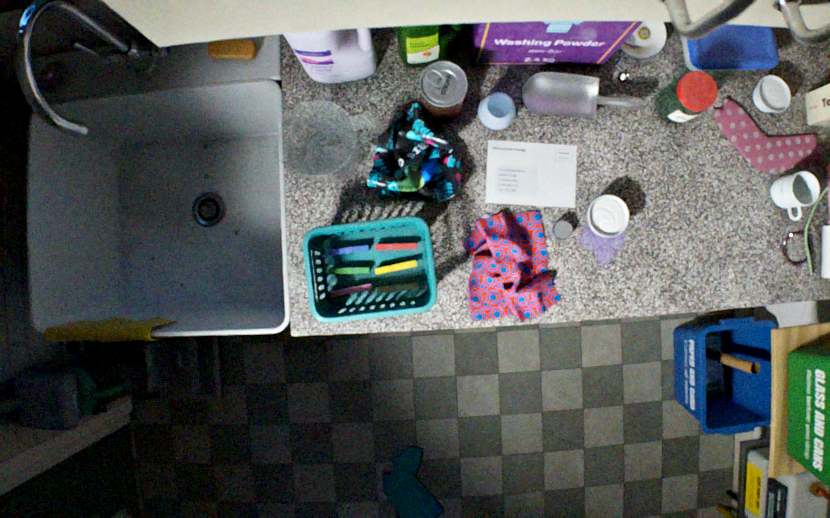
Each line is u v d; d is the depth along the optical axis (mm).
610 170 902
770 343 1538
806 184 865
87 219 1129
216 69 951
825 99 850
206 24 334
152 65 942
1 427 1125
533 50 836
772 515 1287
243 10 320
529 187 901
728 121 898
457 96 794
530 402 1778
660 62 910
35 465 1246
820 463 1007
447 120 882
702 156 903
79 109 991
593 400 1777
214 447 1773
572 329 1787
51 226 1006
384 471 1770
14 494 1143
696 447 1770
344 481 1769
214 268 1247
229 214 1252
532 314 891
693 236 898
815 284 894
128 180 1255
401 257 893
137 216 1252
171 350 1710
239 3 310
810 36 294
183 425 1776
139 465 1770
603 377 1780
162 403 1779
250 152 1257
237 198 1253
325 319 819
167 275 1247
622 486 1765
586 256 897
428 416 1777
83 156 1120
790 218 899
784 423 1160
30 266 938
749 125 899
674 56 910
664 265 896
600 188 901
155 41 352
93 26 756
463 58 910
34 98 623
